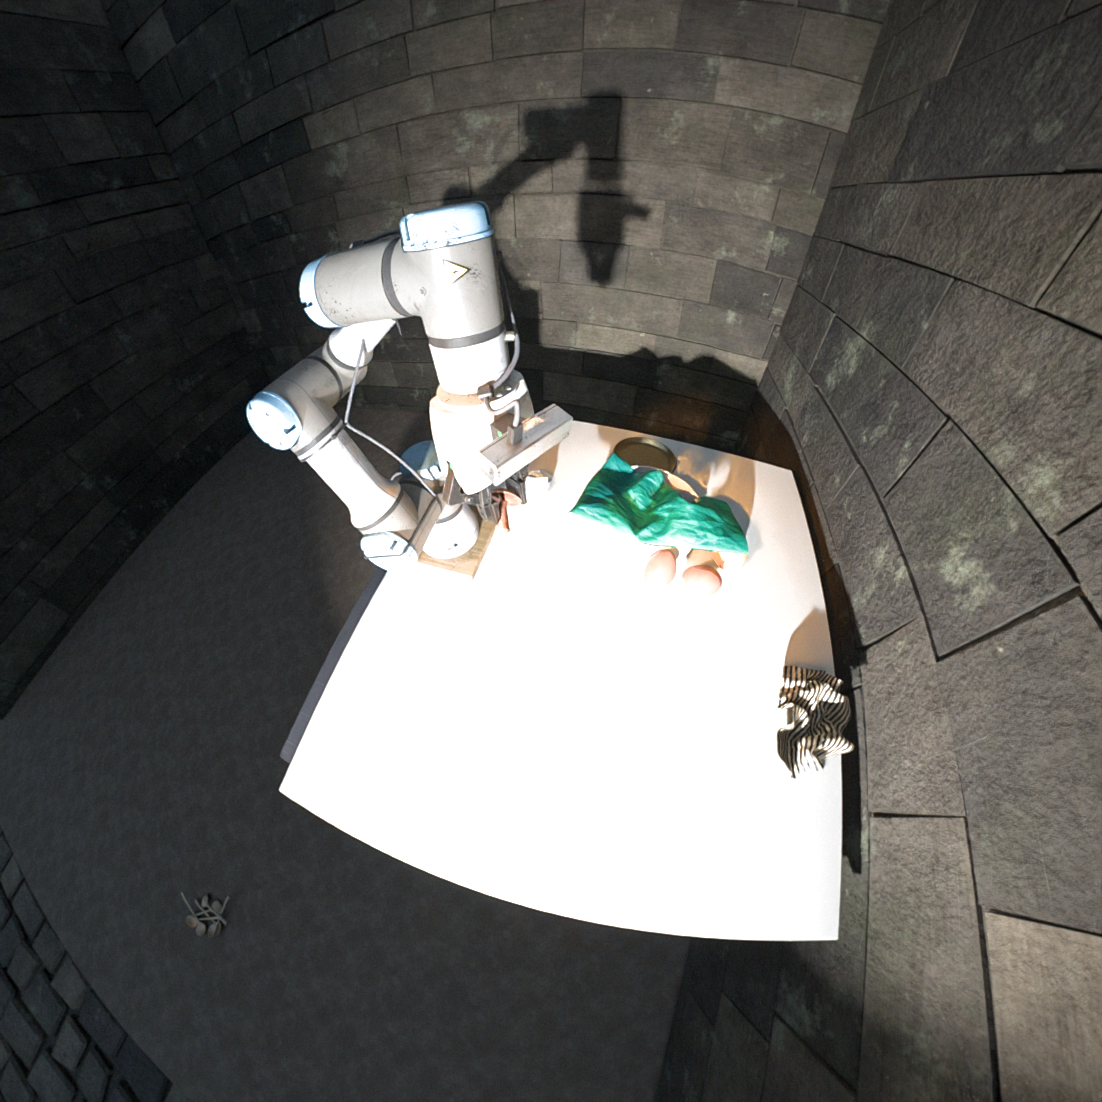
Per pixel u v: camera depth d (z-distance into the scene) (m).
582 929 0.720
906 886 0.264
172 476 1.736
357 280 0.189
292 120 0.865
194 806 0.808
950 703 0.321
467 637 0.593
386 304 0.205
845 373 0.754
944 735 0.313
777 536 0.736
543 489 0.786
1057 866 0.125
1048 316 0.214
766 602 0.633
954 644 0.344
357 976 0.583
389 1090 0.390
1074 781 0.142
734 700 0.520
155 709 0.998
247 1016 0.443
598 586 0.658
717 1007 0.440
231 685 1.122
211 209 1.204
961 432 0.374
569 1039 0.511
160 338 1.373
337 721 0.488
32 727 0.801
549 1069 0.457
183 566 1.482
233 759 0.945
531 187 1.075
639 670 0.559
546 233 1.229
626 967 0.642
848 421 0.738
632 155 0.894
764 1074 0.256
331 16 0.544
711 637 0.592
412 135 0.932
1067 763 0.154
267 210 1.226
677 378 1.642
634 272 1.283
